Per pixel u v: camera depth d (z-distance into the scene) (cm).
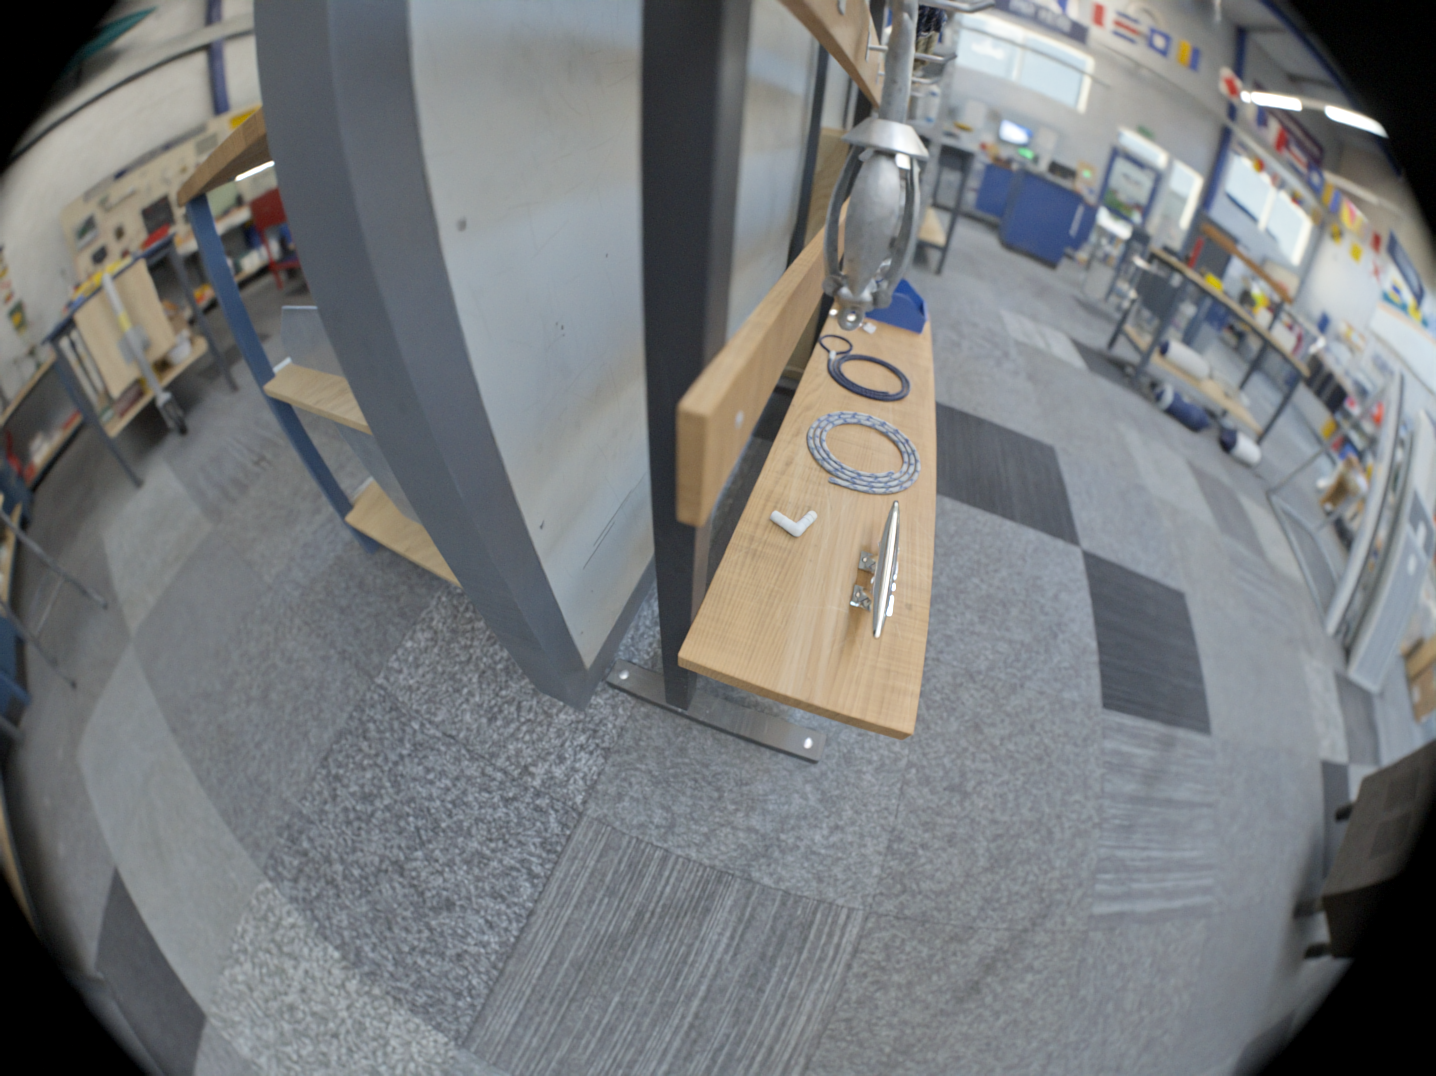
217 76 119.8
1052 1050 27.6
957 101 465.4
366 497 86.8
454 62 15.3
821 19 16.2
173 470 110.4
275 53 8.2
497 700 75.1
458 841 57.9
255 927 35.1
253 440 121.4
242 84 158.7
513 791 64.9
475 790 64.1
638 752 71.4
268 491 105.0
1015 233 347.2
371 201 16.3
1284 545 112.4
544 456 42.3
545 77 21.8
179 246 180.1
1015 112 433.5
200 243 32.9
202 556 86.9
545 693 75.9
